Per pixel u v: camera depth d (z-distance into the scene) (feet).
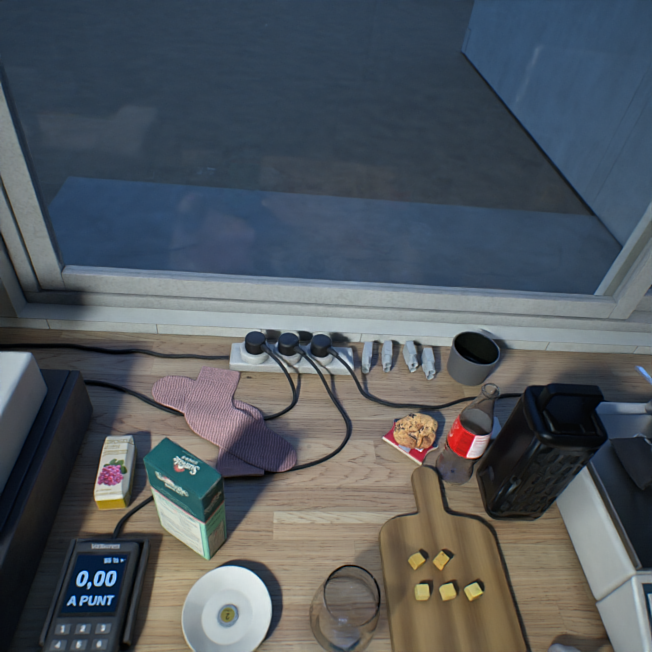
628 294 3.390
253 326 3.243
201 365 3.044
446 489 2.619
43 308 3.154
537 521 2.545
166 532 2.302
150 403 2.783
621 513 2.160
